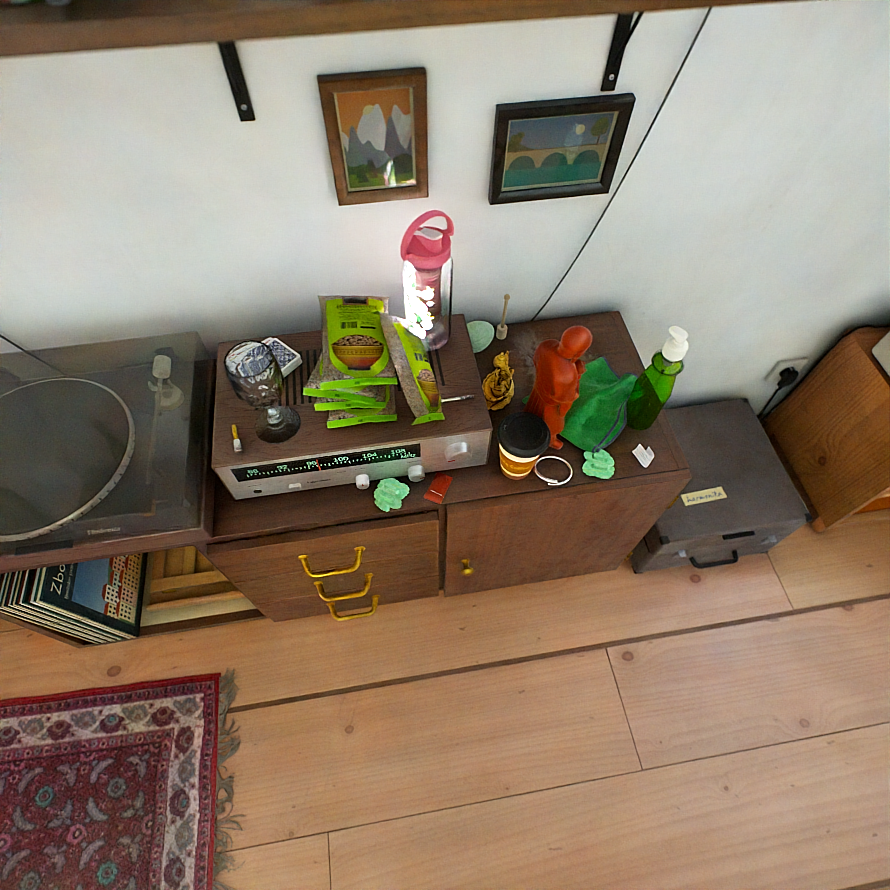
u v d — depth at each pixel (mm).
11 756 1287
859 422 1373
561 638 1434
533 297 1127
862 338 1354
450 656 1410
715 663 1405
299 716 1338
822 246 1138
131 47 468
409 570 1147
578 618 1460
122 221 848
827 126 906
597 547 1219
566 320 1164
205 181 817
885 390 1290
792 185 995
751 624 1455
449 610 1469
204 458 918
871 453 1351
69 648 1415
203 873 1178
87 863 1186
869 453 1357
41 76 675
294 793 1257
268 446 857
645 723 1334
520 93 783
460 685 1375
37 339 1013
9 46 454
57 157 756
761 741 1316
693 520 1361
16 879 1171
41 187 786
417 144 805
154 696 1353
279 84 724
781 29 767
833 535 1584
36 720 1325
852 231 1116
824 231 1103
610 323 1160
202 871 1179
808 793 1263
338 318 821
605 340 1136
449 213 929
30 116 709
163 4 465
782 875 1186
